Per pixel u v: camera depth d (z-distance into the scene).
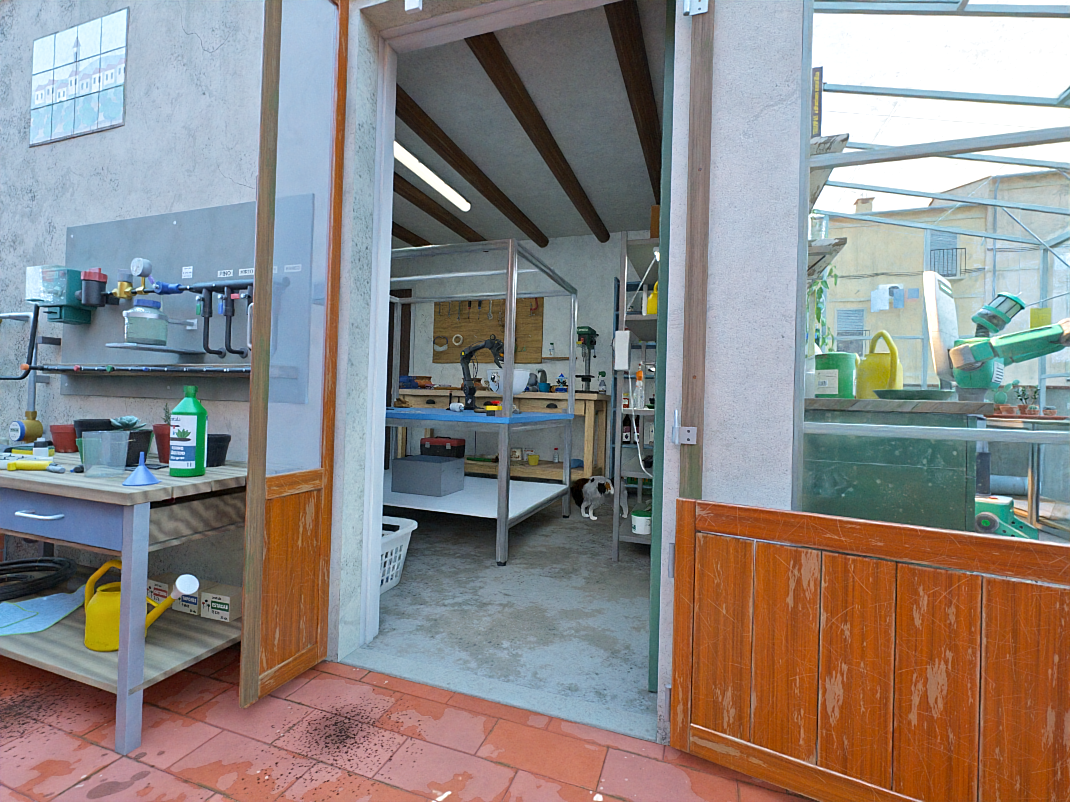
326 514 1.482
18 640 1.323
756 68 1.171
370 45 1.613
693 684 1.134
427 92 2.626
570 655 1.621
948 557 0.913
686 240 1.197
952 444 1.155
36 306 1.952
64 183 2.038
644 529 2.650
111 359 1.901
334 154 1.479
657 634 1.417
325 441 1.472
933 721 0.922
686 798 1.047
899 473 1.188
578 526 3.292
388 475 3.712
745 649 1.083
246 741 1.179
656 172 3.252
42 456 1.480
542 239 4.774
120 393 1.880
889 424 1.197
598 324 4.745
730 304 1.178
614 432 4.463
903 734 0.944
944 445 1.160
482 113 2.805
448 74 2.475
